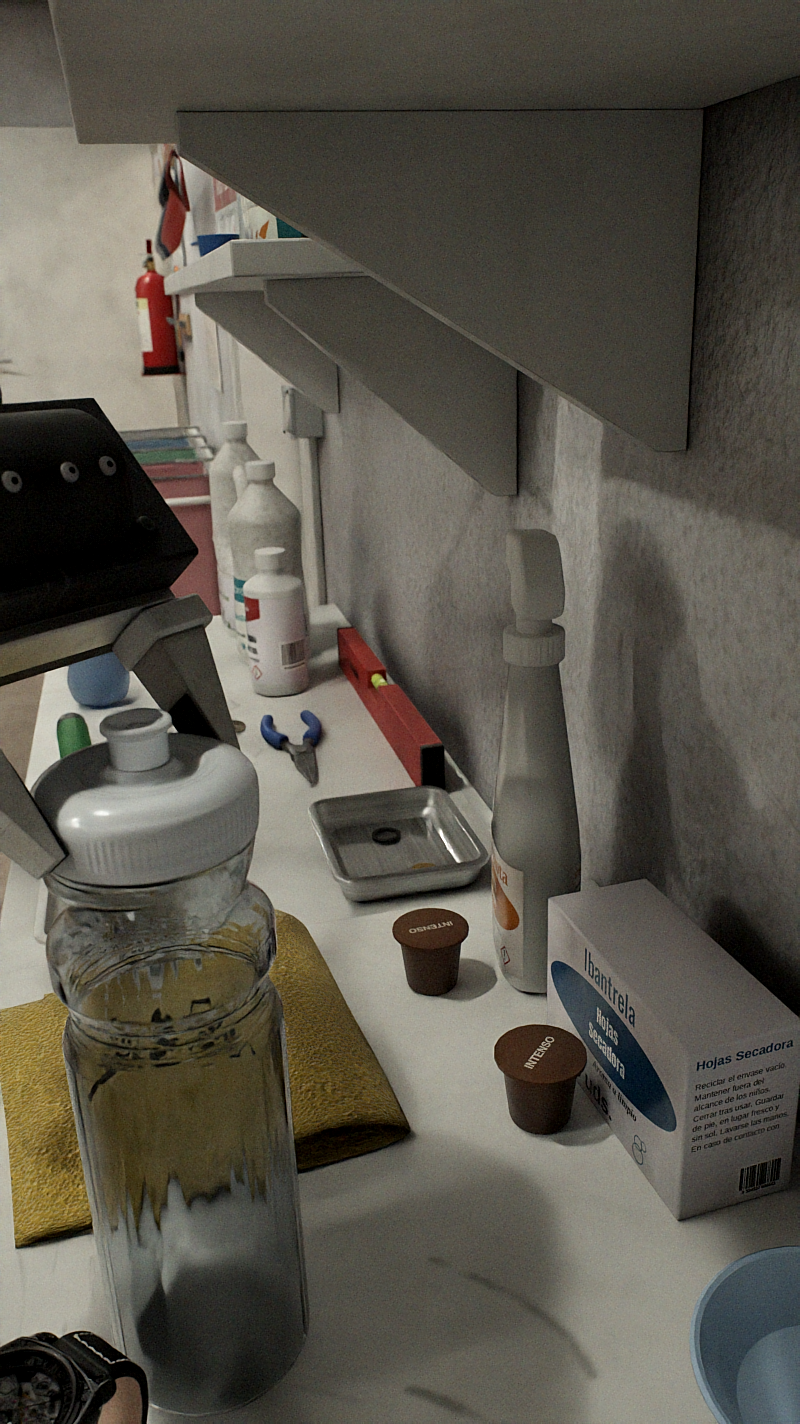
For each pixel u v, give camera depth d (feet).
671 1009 1.516
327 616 5.122
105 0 0.930
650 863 2.131
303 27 1.049
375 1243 1.510
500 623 2.868
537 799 1.929
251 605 4.002
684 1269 1.451
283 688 4.086
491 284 1.639
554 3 0.998
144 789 1.072
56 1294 1.451
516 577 1.881
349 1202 1.580
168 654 1.231
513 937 2.001
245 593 4.017
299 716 3.903
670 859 2.042
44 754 3.659
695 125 1.632
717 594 1.762
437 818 3.050
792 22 1.108
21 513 1.037
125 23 1.007
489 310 1.651
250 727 3.821
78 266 17.472
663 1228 1.515
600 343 1.706
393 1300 1.423
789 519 1.544
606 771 2.291
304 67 1.229
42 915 2.556
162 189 9.839
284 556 4.005
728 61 1.290
